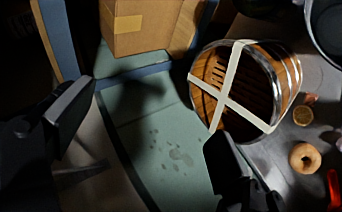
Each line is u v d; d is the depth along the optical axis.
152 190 0.281
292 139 0.295
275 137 0.338
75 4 0.645
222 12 0.489
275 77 0.137
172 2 0.337
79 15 0.577
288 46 0.236
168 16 0.373
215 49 0.215
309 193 0.270
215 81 0.268
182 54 0.449
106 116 0.343
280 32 0.239
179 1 0.344
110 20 0.321
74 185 0.240
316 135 0.238
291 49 0.232
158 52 0.535
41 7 0.132
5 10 0.206
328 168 0.220
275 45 0.203
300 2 0.177
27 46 0.391
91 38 0.493
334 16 0.136
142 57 0.496
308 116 0.245
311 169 0.240
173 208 0.269
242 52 0.199
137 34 0.372
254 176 0.355
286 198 0.299
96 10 0.422
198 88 0.277
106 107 0.356
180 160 0.333
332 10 0.135
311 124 0.244
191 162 0.337
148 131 0.353
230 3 0.466
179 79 0.480
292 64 0.192
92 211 0.224
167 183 0.297
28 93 0.305
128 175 0.285
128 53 0.412
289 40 0.231
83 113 0.064
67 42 0.205
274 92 0.139
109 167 0.278
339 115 0.185
